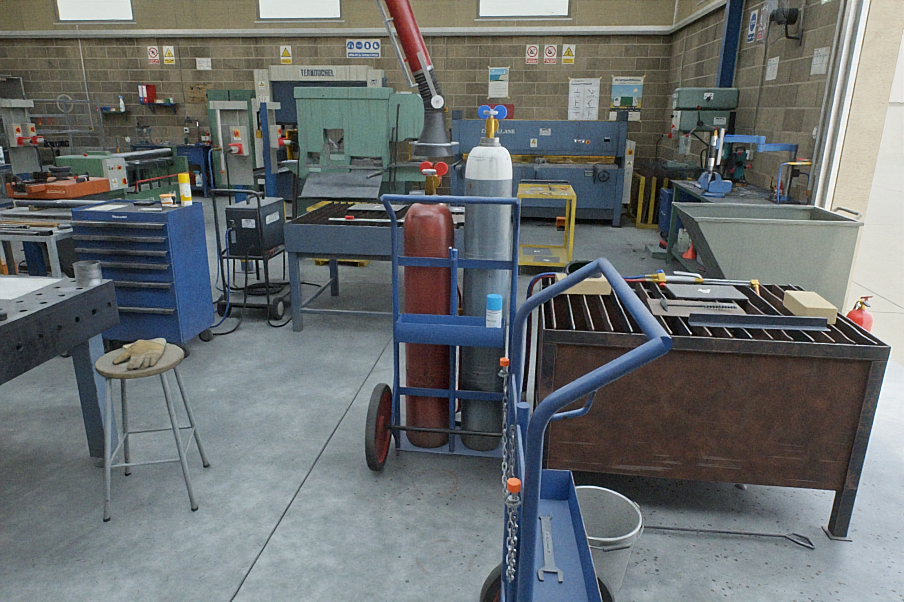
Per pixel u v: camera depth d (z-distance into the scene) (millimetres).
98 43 11357
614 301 2735
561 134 8652
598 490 2255
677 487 2724
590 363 2342
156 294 3885
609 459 2448
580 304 3077
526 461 1013
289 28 10876
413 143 4599
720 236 4047
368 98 6670
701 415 2345
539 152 8779
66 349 2452
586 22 10243
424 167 2839
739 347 2241
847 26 4240
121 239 3767
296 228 4325
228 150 5571
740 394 2301
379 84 9748
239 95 11258
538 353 3080
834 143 4493
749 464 2378
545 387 2383
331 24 10767
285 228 4335
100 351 2734
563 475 1575
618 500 2218
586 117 10640
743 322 2357
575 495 1478
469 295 2780
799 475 2364
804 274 4048
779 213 4602
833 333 2342
